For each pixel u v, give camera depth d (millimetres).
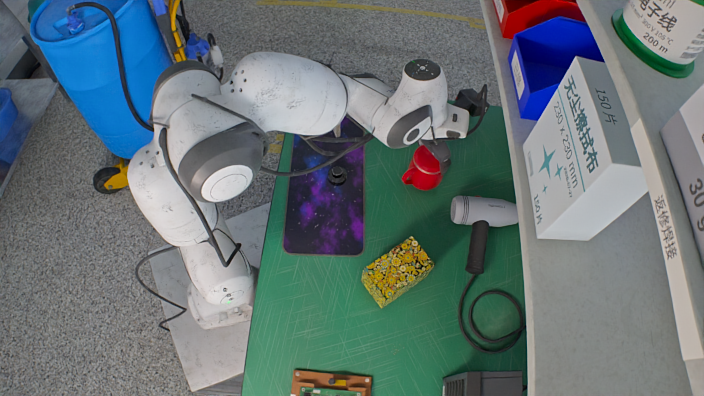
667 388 432
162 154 507
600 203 441
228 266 707
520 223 566
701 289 220
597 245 539
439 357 869
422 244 1003
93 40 1240
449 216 1043
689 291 220
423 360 865
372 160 1116
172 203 533
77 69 1297
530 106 617
